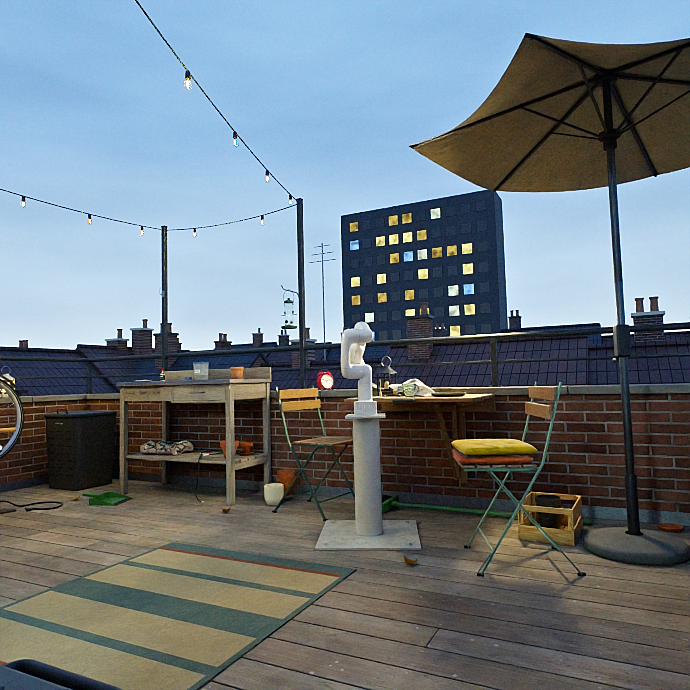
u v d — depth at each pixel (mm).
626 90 2870
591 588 2177
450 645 1745
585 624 1866
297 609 2037
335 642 1785
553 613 1958
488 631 1833
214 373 4538
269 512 3587
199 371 4363
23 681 548
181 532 3164
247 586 2281
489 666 1613
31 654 1747
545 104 2918
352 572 2418
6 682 547
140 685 1550
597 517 3229
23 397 4709
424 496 3713
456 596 2140
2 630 1926
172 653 1730
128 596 2207
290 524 3272
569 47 2203
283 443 4246
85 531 3233
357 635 1830
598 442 3248
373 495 2954
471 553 2646
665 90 2799
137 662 1679
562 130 3178
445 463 3660
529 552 2639
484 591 2176
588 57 2428
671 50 2428
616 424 3210
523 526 2837
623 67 2679
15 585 2377
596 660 1631
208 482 4559
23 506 3943
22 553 2835
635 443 3161
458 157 3121
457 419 3608
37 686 539
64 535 3157
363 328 3035
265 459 4202
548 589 2179
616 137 2753
